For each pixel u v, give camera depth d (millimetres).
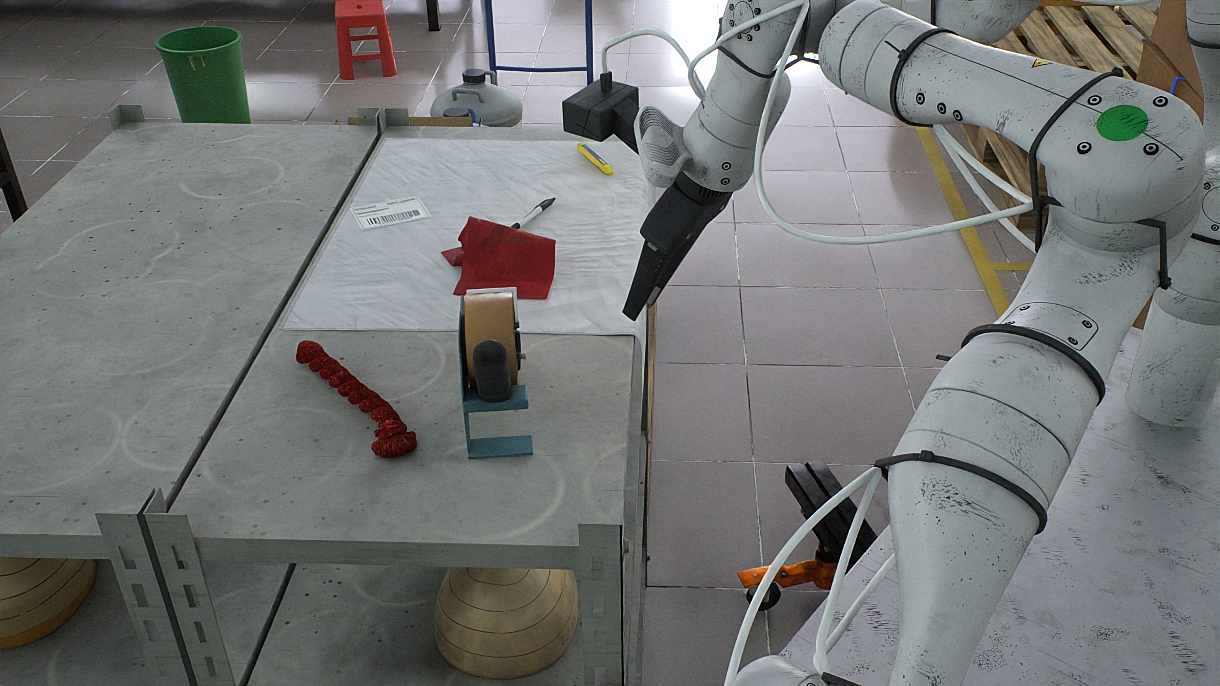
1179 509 1224
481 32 5520
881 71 828
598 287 1441
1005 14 1235
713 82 980
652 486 2684
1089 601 1114
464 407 1111
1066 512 1221
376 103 4749
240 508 1096
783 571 2312
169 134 1867
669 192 1058
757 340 3210
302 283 1457
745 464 2749
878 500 2637
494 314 1120
